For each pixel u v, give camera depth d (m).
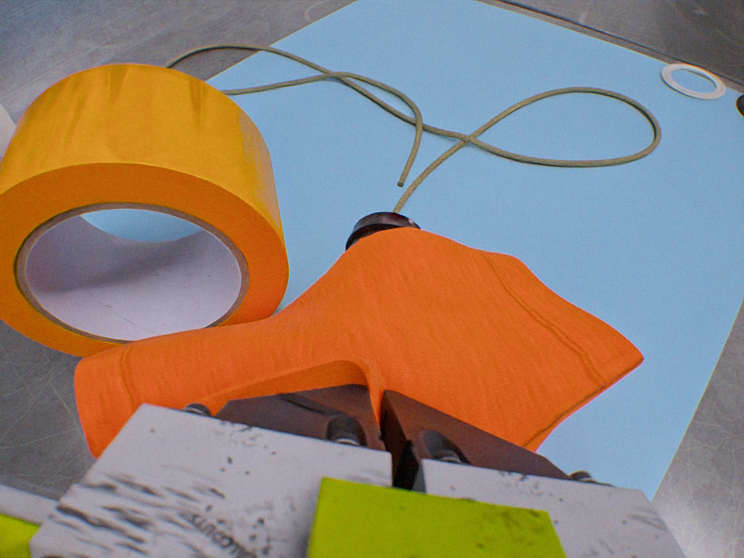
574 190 0.262
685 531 0.156
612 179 0.265
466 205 0.260
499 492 0.072
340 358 0.139
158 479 0.060
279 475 0.066
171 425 0.071
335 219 0.260
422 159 0.285
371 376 0.135
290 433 0.081
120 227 0.269
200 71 0.377
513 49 0.362
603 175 0.268
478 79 0.337
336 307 0.168
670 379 0.191
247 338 0.167
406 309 0.164
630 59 0.347
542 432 0.156
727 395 0.185
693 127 0.292
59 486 0.181
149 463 0.062
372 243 0.188
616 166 0.272
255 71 0.365
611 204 0.254
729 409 0.182
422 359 0.151
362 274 0.177
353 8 0.426
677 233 0.238
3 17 0.323
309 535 0.055
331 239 0.251
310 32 0.401
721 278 0.219
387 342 0.152
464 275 0.188
